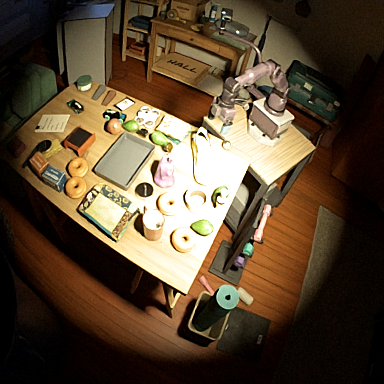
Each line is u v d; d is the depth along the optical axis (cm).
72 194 98.6
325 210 225.5
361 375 139.8
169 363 134.9
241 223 172.8
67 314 136.4
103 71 229.9
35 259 149.6
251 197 184.2
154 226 102.1
